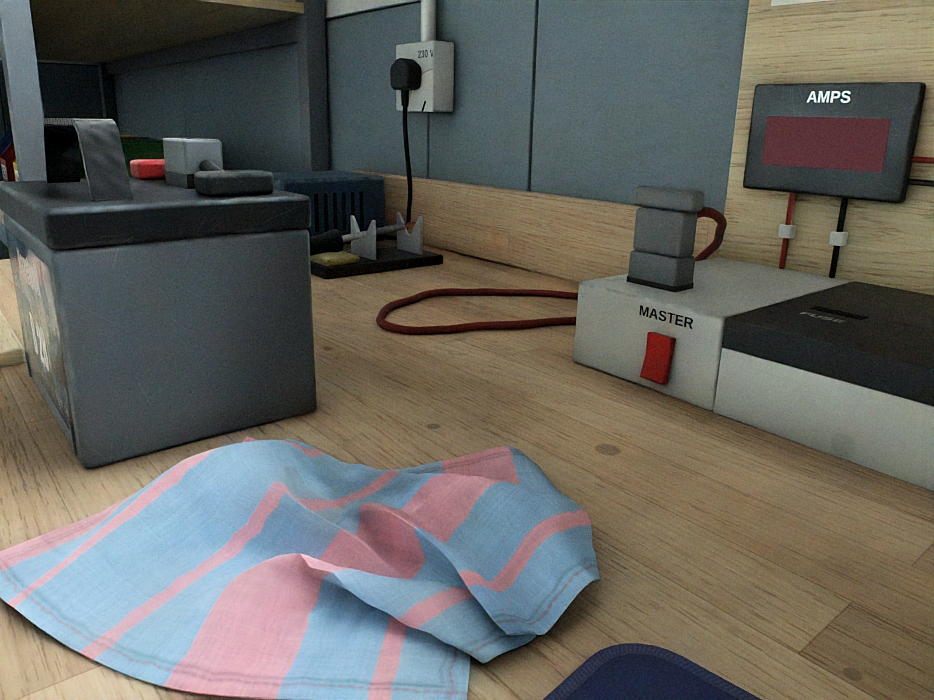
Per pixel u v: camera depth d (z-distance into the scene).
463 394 0.438
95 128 0.329
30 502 0.302
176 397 0.350
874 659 0.223
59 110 2.085
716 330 0.407
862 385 0.348
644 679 0.209
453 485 0.283
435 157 0.943
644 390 0.452
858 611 0.246
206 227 0.338
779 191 0.535
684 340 0.425
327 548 0.263
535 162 0.801
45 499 0.304
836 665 0.220
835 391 0.359
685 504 0.315
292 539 0.266
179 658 0.213
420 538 0.255
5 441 0.357
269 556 0.266
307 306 0.385
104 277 0.315
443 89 0.872
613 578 0.262
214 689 0.203
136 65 1.832
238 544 0.270
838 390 0.358
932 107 0.454
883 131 0.469
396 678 0.210
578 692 0.204
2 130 2.004
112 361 0.326
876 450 0.347
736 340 0.398
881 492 0.329
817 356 0.363
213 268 0.346
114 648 0.218
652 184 0.684
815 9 0.500
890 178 0.471
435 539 0.251
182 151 0.386
